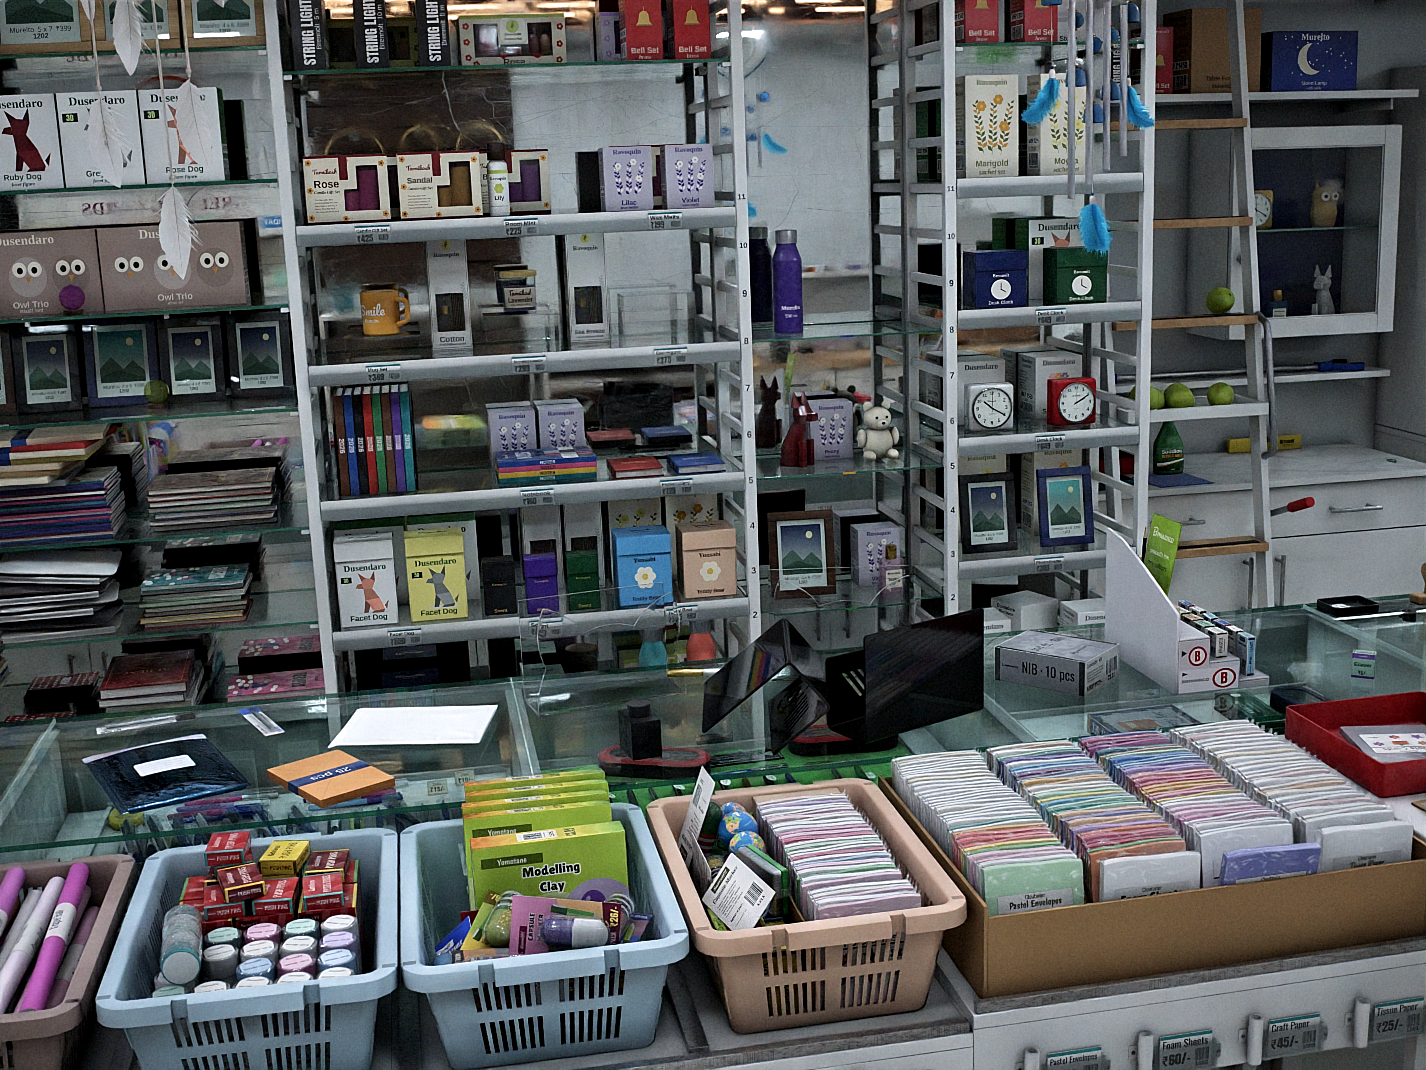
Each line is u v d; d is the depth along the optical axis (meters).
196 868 2.082
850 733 2.358
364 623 3.412
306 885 1.977
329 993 1.718
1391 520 4.319
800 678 2.490
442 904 2.140
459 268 3.437
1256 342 4.004
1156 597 2.515
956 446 3.546
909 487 3.839
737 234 3.358
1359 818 1.999
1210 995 1.912
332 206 3.218
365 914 2.123
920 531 3.801
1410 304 4.511
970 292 3.549
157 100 3.103
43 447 3.189
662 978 1.824
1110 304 3.543
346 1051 1.774
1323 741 2.252
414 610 3.426
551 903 1.829
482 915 1.884
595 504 3.621
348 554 3.372
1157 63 4.121
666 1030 1.892
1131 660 2.624
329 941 1.870
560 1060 1.835
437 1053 1.858
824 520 3.692
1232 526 4.232
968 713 2.427
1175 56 4.215
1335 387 4.683
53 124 3.075
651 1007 1.831
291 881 1.989
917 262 3.721
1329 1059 2.529
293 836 2.118
